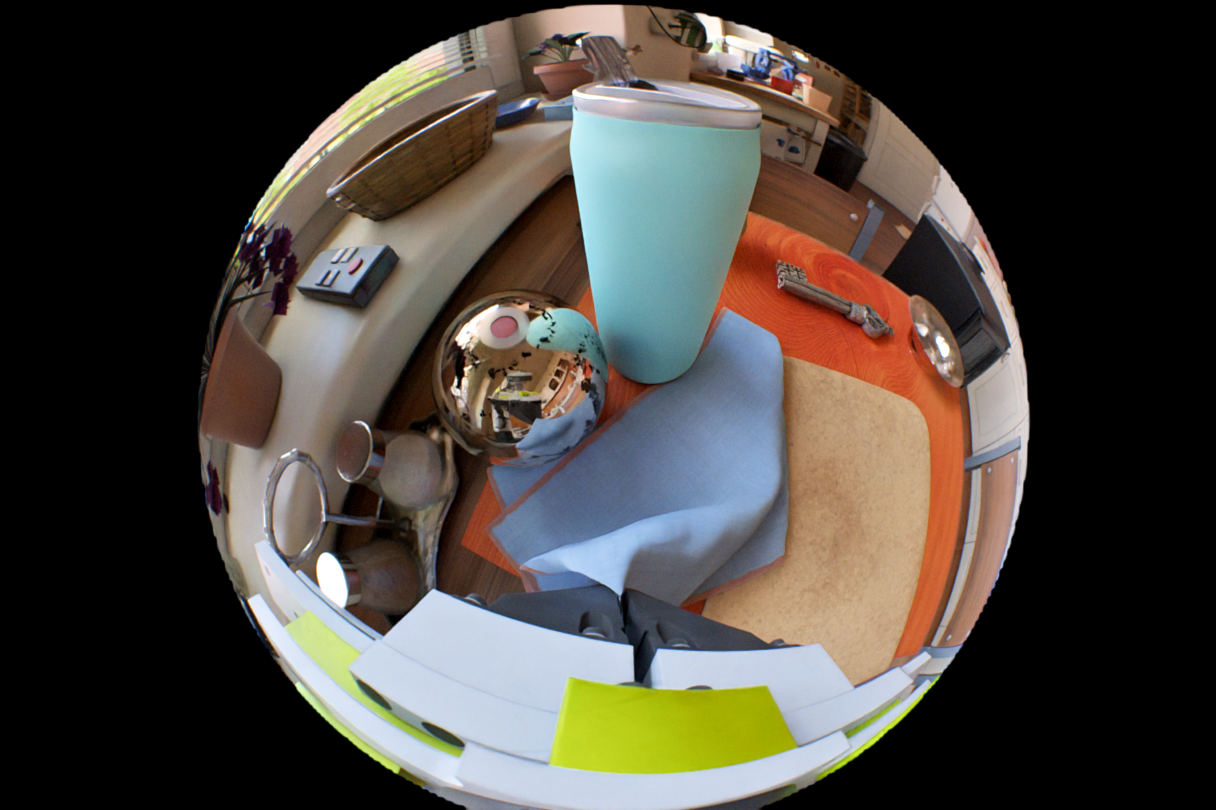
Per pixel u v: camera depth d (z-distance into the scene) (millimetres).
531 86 348
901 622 135
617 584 100
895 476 181
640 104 51
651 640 57
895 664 120
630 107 53
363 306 152
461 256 202
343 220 230
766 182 298
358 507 198
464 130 160
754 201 332
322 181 148
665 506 188
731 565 171
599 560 111
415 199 193
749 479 180
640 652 63
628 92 57
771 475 173
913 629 130
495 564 184
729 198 79
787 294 243
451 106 188
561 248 271
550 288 254
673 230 91
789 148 664
